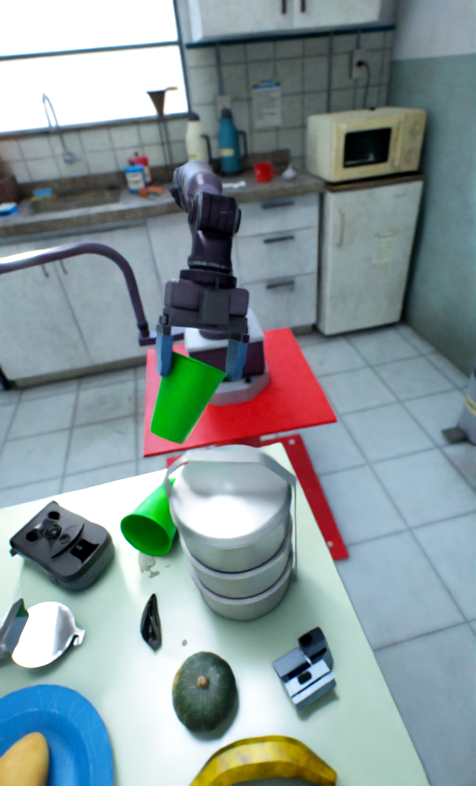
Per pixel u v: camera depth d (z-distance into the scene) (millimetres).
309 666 463
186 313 464
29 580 598
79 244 903
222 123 2050
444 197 1986
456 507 1492
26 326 2054
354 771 410
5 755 408
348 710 449
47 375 2316
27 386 2328
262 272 2171
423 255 2240
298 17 1728
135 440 1906
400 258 2224
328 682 446
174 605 553
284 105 2185
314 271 2237
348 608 533
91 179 2174
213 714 422
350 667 480
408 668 1111
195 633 523
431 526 1440
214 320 456
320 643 474
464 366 2092
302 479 1632
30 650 499
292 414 1068
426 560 1344
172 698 444
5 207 1873
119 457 1827
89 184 2185
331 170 1931
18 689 489
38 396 2243
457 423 1828
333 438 1815
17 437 1988
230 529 414
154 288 2088
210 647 509
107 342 2207
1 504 1669
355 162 1937
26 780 390
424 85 1965
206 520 424
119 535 646
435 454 1697
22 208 1966
